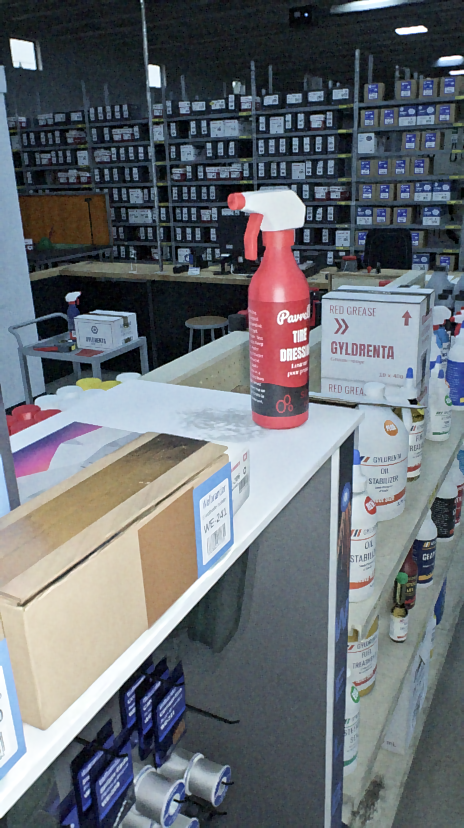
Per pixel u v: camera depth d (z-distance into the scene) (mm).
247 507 634
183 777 1039
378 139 6829
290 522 894
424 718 2067
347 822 1715
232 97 7214
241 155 7480
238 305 5191
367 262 6261
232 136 7375
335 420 838
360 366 1710
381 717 1479
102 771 788
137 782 902
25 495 669
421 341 1656
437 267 2867
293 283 753
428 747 2129
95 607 411
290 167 7205
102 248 7995
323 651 942
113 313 3719
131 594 444
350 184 8782
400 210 6798
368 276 3259
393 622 1686
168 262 8303
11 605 360
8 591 361
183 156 7730
